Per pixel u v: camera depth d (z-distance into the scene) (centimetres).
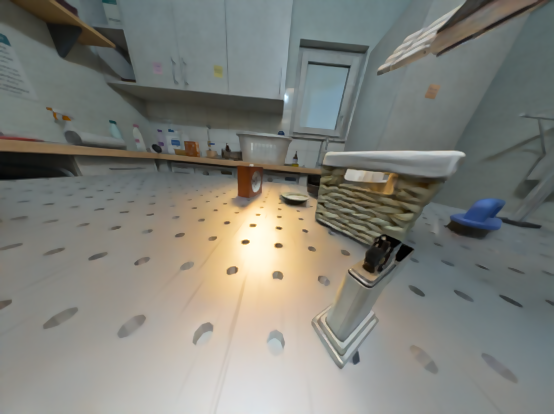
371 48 116.6
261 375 6.7
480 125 108.5
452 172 11.9
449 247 21.6
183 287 10.8
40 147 50.4
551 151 72.7
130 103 125.3
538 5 11.6
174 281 11.2
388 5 106.6
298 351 7.7
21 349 6.8
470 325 10.1
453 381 7.2
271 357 7.4
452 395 6.7
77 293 9.6
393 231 16.4
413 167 13.6
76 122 93.7
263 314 9.4
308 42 118.7
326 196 24.4
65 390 5.8
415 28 76.5
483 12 13.6
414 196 14.6
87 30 80.7
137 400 5.7
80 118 95.3
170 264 12.9
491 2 13.1
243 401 6.0
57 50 82.9
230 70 100.7
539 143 83.0
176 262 13.2
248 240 18.2
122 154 76.8
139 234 17.1
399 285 13.1
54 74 83.0
